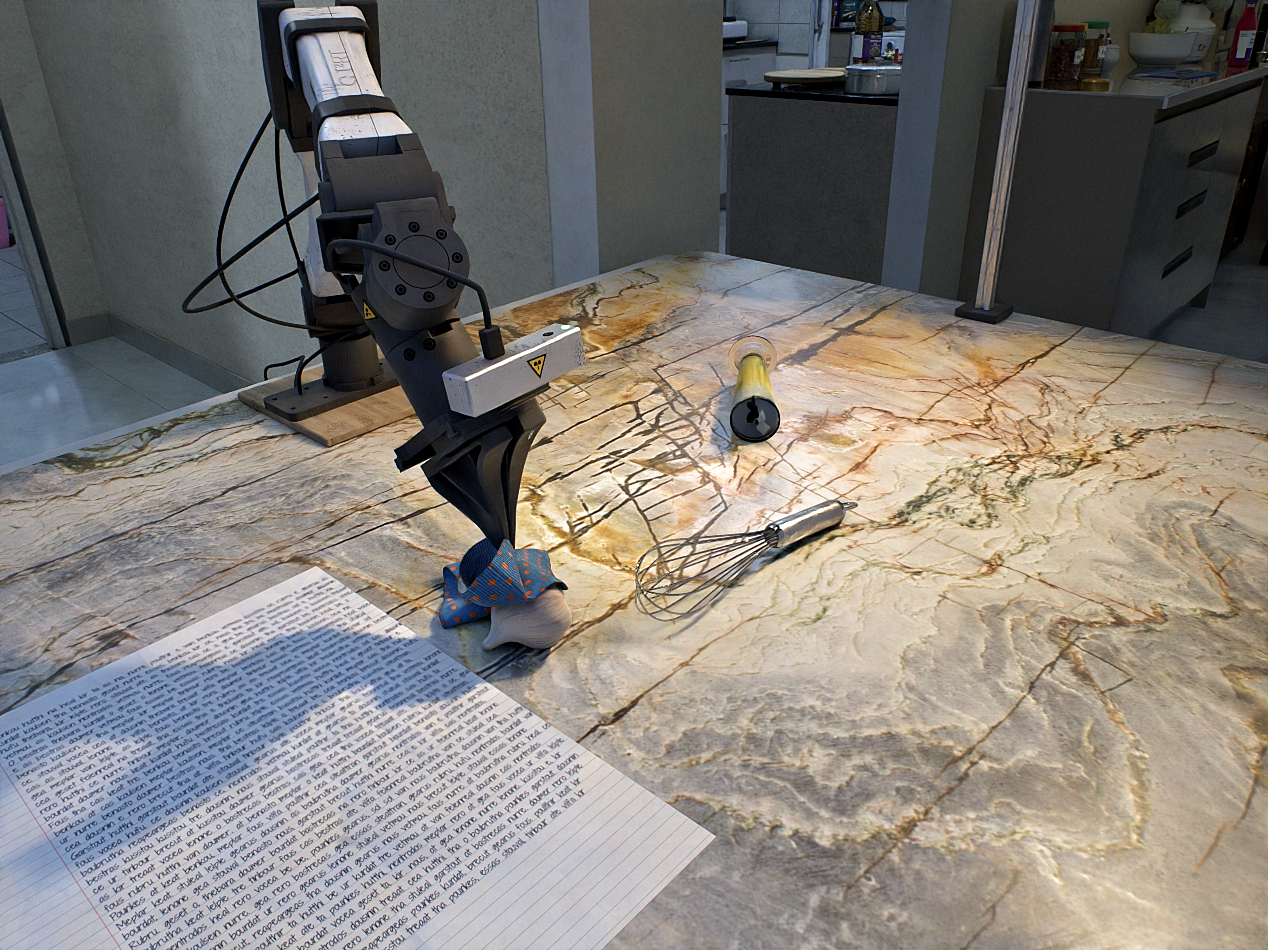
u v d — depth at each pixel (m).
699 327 1.292
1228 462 0.904
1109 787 0.545
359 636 0.690
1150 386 1.075
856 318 1.312
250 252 2.566
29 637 0.697
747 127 2.893
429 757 0.580
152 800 0.552
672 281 1.494
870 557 0.770
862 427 0.993
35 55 3.126
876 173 2.659
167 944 0.467
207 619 0.713
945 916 0.473
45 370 3.256
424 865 0.508
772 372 1.138
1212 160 2.974
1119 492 0.857
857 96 2.616
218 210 2.609
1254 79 3.093
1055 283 2.676
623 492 0.878
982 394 1.064
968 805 0.537
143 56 2.593
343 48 0.697
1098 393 1.060
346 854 0.515
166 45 2.478
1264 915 0.467
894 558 0.768
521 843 0.520
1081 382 1.090
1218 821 0.521
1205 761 0.561
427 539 0.811
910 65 2.464
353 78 0.675
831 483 0.885
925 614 0.699
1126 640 0.666
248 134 2.346
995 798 0.541
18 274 4.423
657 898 0.487
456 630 0.695
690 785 0.555
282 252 2.442
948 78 2.438
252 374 2.842
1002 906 0.477
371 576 0.761
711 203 1.853
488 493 0.629
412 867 0.507
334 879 0.501
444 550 0.794
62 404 2.977
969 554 0.771
